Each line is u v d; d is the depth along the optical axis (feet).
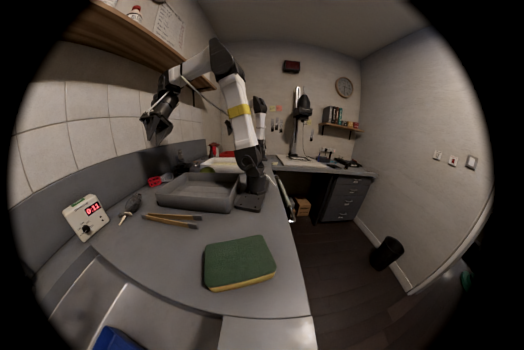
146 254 0.482
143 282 0.338
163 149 1.669
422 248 1.054
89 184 0.567
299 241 3.723
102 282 0.363
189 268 0.465
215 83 3.482
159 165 1.615
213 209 0.860
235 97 0.786
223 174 1.335
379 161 3.047
